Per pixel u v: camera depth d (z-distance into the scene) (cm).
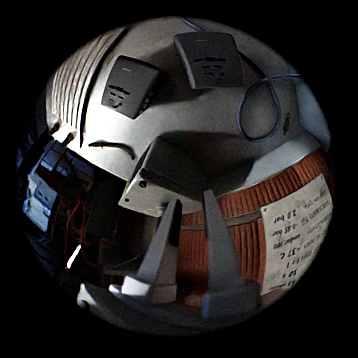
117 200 49.8
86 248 279.4
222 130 13.9
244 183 18.0
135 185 11.1
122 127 14.4
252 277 7.3
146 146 18.3
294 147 9.0
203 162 21.0
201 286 13.2
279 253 6.2
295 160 8.7
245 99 7.9
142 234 42.9
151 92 6.8
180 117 13.0
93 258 274.7
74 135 12.8
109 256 26.9
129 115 8.4
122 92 6.0
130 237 57.5
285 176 12.3
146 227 43.1
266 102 7.2
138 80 5.2
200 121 13.2
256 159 17.4
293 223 6.8
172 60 5.6
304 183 7.1
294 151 9.0
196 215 28.6
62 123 8.9
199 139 16.2
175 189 11.8
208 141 16.3
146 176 9.8
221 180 23.4
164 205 14.9
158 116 13.0
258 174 15.9
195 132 15.1
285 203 10.2
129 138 16.6
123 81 5.0
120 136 16.1
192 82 5.5
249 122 11.4
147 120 13.6
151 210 20.9
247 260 11.1
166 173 12.5
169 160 14.1
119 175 28.2
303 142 6.5
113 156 20.9
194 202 14.3
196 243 23.1
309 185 5.6
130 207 21.5
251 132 12.8
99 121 12.6
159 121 13.8
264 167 15.1
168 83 8.6
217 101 10.0
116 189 52.0
